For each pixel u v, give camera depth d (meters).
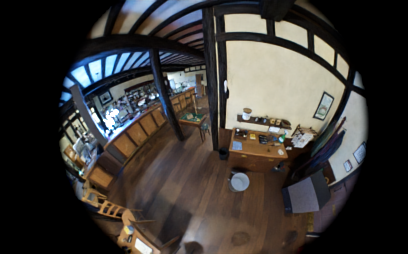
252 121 1.031
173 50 1.273
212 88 1.065
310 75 0.406
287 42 0.334
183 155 1.982
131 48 0.445
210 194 1.175
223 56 0.747
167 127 3.107
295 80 0.575
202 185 1.337
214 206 0.967
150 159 1.786
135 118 1.858
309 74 0.409
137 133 1.954
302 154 1.151
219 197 1.116
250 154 1.040
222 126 1.457
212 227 0.609
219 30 0.527
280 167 1.382
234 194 1.137
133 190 0.900
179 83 6.977
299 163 1.240
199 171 1.611
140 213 0.468
